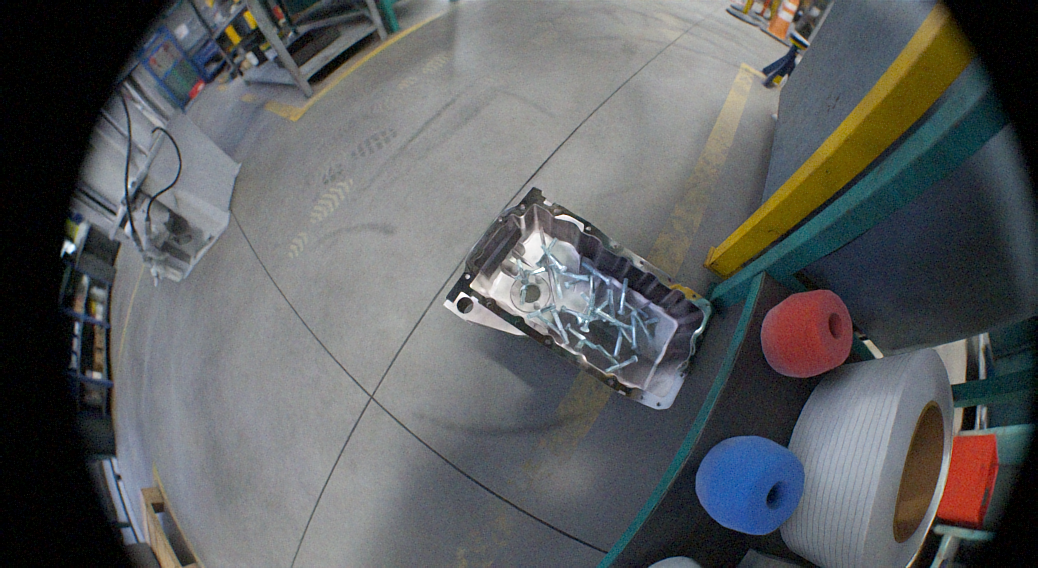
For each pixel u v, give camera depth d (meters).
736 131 0.751
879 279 0.349
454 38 0.906
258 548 0.376
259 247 0.630
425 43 0.906
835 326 0.273
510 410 0.534
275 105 0.875
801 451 0.289
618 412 0.535
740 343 0.369
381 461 0.497
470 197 0.655
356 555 0.425
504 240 0.556
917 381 0.170
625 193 0.661
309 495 0.457
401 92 0.791
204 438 0.451
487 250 0.523
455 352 0.561
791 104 0.545
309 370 0.541
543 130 0.716
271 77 0.811
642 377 0.546
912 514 0.133
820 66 0.371
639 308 0.572
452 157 0.690
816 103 0.375
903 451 0.149
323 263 0.612
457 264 0.609
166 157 0.289
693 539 0.293
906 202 0.141
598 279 0.596
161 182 0.291
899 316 0.350
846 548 0.146
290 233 0.639
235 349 0.542
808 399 0.337
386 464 0.496
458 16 0.996
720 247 0.577
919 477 0.163
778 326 0.317
